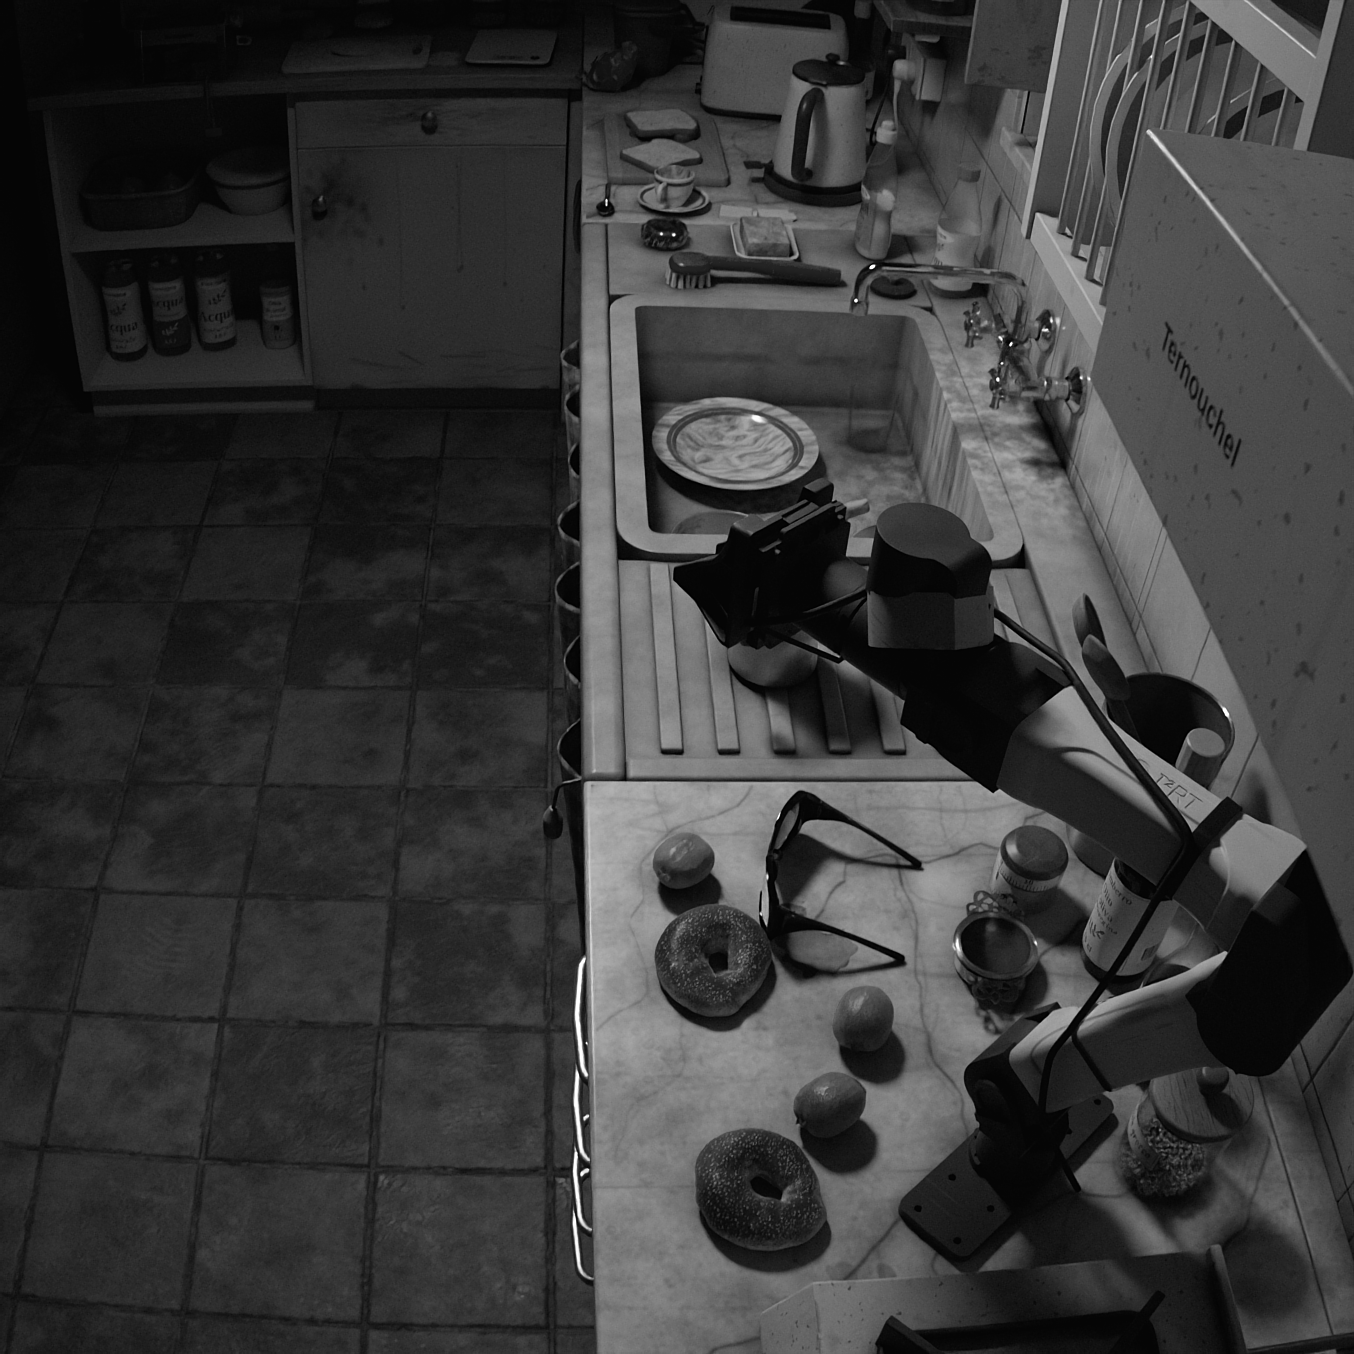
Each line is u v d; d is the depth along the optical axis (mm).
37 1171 1969
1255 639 396
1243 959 794
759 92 2623
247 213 3132
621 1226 1077
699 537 1697
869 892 1333
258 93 2771
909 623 902
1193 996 854
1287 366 371
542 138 2930
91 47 2844
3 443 3292
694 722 1496
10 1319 1791
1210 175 432
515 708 2740
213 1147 2033
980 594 906
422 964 2308
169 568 2978
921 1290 968
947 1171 1114
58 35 3039
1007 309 2091
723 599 1025
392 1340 1840
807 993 1248
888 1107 1168
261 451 3299
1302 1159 1136
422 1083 2148
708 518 1899
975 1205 1092
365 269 3112
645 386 2187
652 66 2793
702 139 2529
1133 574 1631
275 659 2797
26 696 2685
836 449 2152
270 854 2448
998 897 1324
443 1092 2139
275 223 3114
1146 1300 963
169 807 2506
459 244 3088
